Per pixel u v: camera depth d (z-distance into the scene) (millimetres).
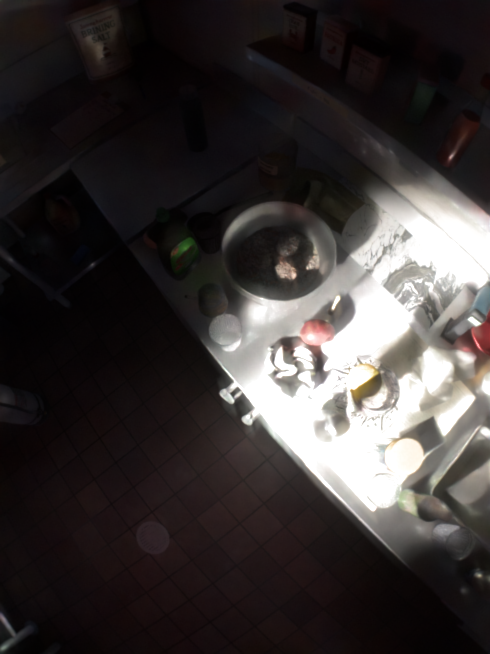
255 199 1073
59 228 1772
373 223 1062
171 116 1266
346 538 1438
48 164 1179
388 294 970
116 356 1791
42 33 1166
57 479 1515
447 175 562
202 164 1158
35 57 1219
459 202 567
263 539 1440
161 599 1297
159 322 1871
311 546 1425
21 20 1052
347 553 1406
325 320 938
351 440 813
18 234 1798
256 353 902
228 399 1031
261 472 1572
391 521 729
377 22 659
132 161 1169
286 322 936
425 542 703
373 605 1288
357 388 710
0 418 1296
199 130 1092
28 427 1614
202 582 1345
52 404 1673
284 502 1514
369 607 1285
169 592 1315
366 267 1000
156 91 1340
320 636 1228
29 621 1166
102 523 1440
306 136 1150
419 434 815
